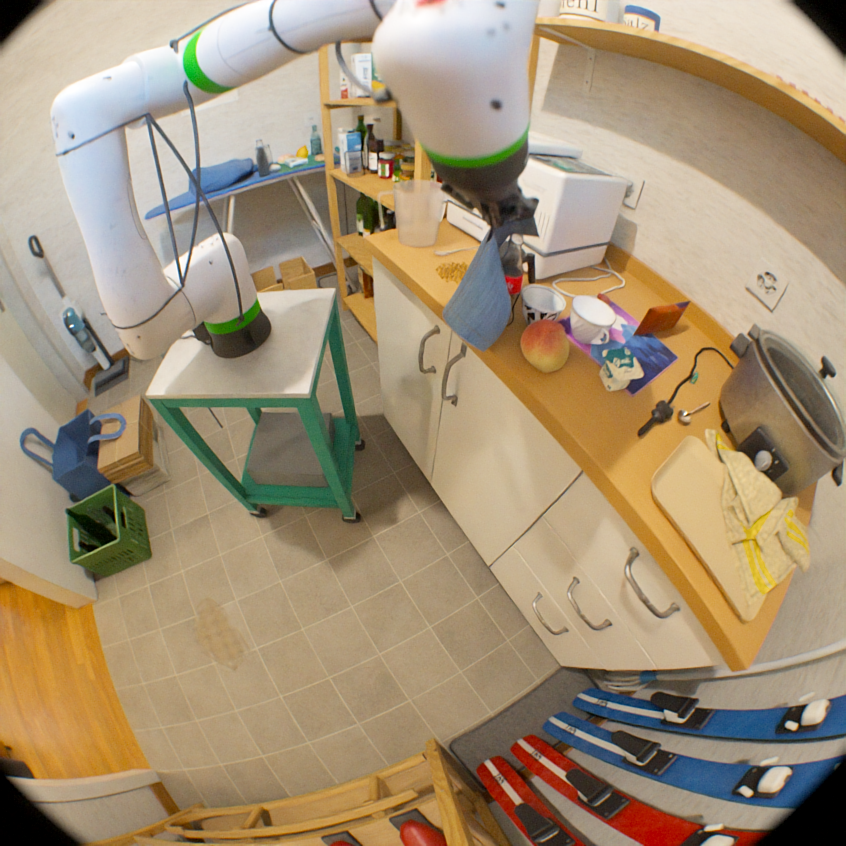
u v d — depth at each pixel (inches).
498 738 30.69
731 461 15.97
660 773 10.48
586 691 33.41
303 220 76.45
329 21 6.83
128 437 44.08
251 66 9.05
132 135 37.17
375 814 16.73
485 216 16.68
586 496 20.56
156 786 16.41
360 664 37.68
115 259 13.14
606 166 27.49
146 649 33.57
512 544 34.50
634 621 19.27
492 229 17.86
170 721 26.89
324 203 75.91
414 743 30.63
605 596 21.86
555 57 22.83
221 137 49.97
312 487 44.63
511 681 36.20
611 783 15.30
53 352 49.53
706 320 25.36
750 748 6.56
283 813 18.97
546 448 22.70
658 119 19.16
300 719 31.71
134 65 6.30
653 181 23.90
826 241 10.66
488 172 9.95
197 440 32.18
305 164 54.79
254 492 43.61
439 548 48.49
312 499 44.09
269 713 31.60
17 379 32.67
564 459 21.36
